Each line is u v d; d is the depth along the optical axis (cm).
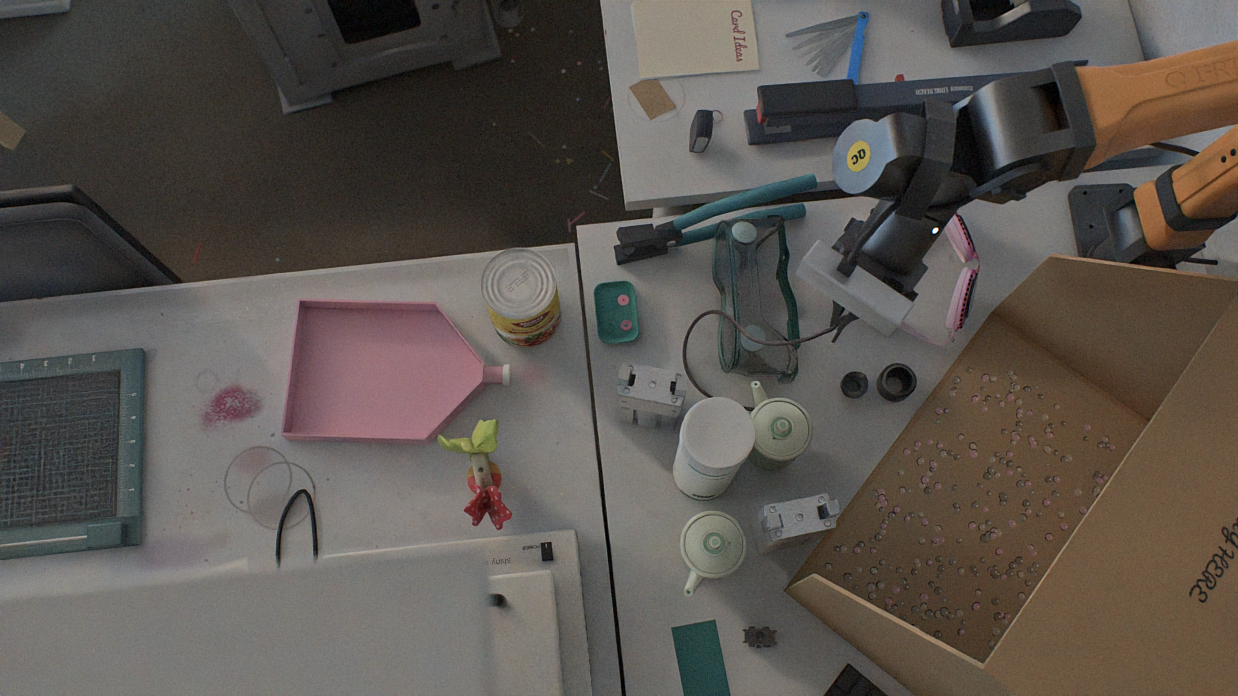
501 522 102.4
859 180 81.3
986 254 116.8
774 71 124.0
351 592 23.1
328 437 110.1
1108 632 76.2
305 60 195.4
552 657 98.0
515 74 210.9
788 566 107.5
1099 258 112.4
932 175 79.8
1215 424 80.5
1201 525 78.3
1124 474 79.5
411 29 197.5
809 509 98.2
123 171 206.4
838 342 114.2
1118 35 124.4
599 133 206.8
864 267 84.3
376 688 22.5
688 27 125.6
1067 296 102.3
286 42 189.0
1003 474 109.3
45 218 106.4
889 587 106.2
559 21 214.3
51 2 213.1
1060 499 108.4
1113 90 76.6
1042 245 117.0
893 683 104.0
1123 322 99.5
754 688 104.1
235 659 22.8
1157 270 90.2
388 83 210.9
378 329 115.4
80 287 121.3
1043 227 117.6
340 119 208.8
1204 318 91.0
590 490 110.1
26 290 121.3
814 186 110.4
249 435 112.5
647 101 123.0
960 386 112.1
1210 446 80.0
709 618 106.1
